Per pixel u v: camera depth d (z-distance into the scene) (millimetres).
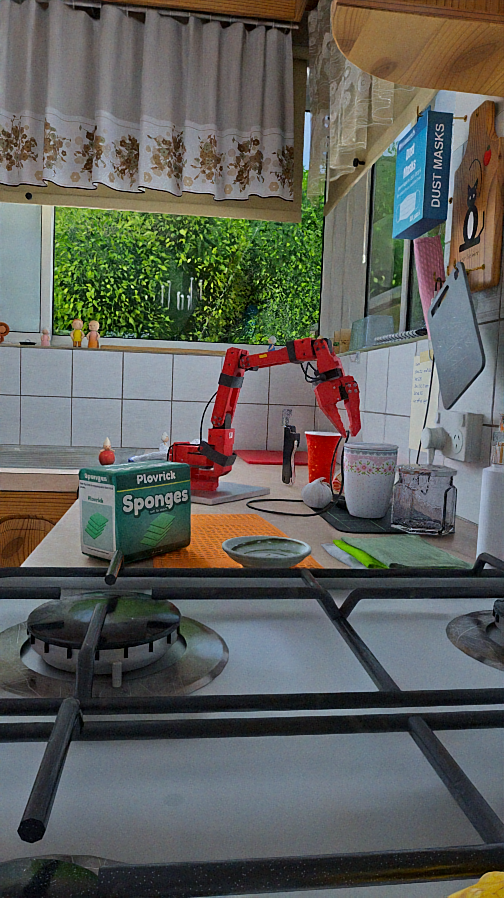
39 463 1553
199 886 165
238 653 412
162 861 225
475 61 775
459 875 174
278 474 1483
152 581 536
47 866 187
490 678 387
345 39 740
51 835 236
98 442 1968
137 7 1772
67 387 1941
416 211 1001
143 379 1967
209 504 1045
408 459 1240
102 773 276
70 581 528
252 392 2012
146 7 1771
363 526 910
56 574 505
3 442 1933
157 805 256
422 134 983
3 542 1370
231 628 455
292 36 1929
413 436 1215
